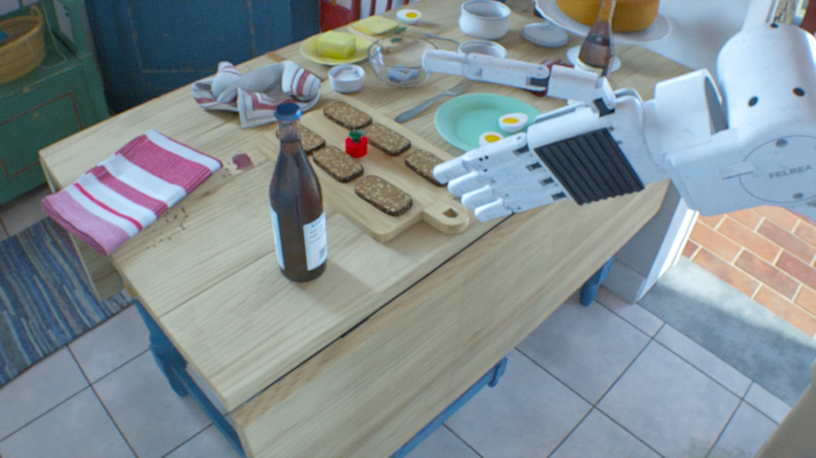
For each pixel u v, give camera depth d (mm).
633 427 1415
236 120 1005
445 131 970
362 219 807
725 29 1170
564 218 990
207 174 875
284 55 1185
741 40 359
